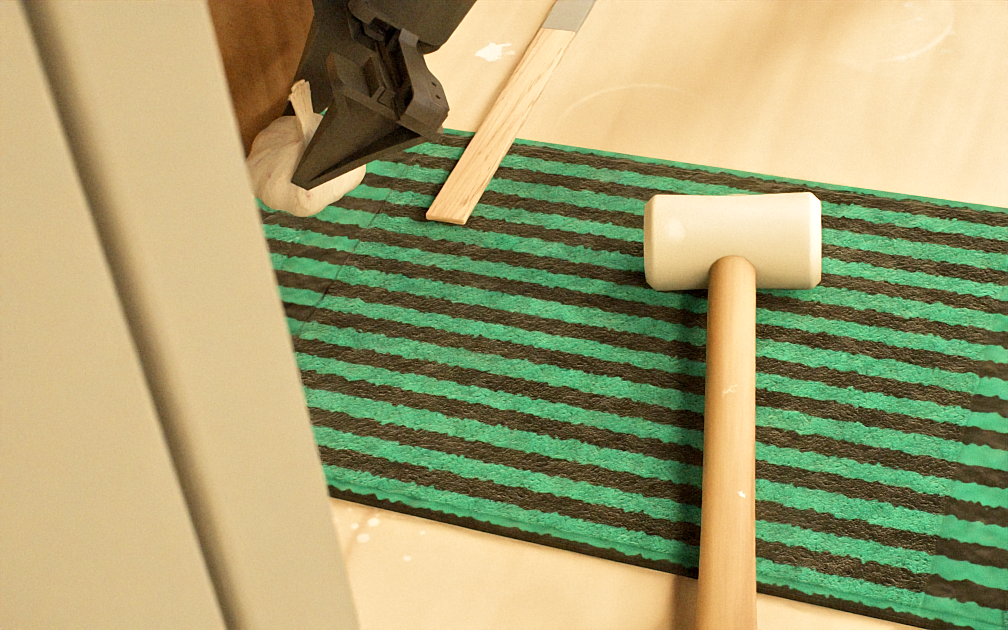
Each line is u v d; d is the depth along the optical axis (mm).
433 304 1051
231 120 197
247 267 206
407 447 968
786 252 992
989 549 879
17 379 168
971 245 1042
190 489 207
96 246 177
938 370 970
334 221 1117
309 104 920
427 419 982
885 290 1021
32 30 167
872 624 858
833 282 1030
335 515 943
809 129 1145
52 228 169
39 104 164
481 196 1121
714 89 1186
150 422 192
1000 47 1188
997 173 1094
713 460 902
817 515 905
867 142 1129
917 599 861
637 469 940
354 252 1093
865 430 944
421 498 939
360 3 871
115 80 175
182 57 186
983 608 853
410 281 1068
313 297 1066
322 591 241
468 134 1169
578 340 1016
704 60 1212
